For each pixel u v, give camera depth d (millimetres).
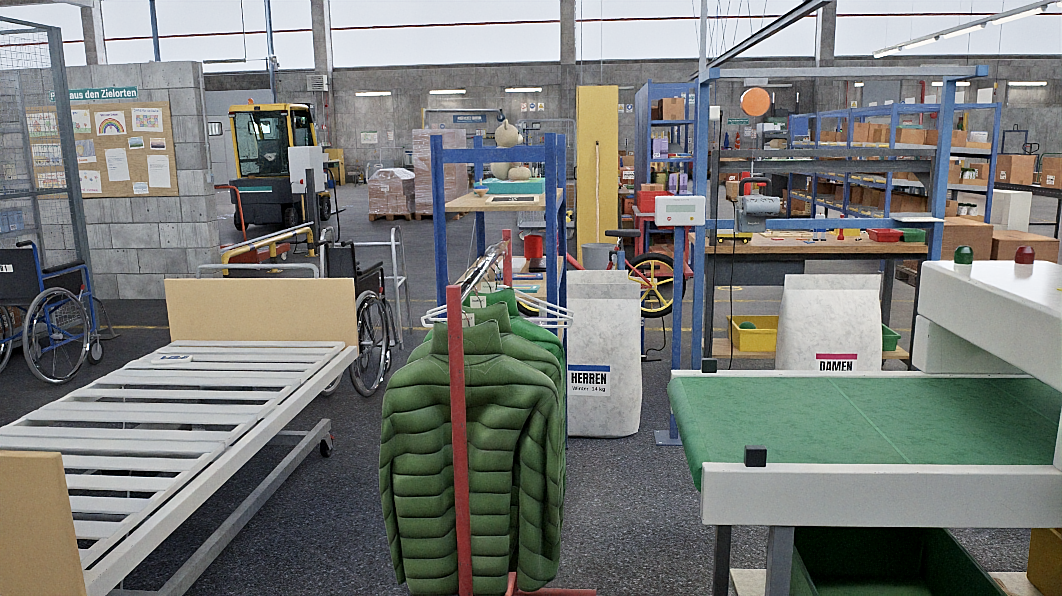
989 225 6672
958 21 24779
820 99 25173
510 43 26143
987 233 6683
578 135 7651
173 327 3698
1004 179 10198
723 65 25585
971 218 7806
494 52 26253
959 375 1966
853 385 1922
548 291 2481
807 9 7097
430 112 24761
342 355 3472
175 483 2117
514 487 1513
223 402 3270
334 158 25792
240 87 27120
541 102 26385
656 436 3655
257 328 3662
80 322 5796
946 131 3770
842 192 10023
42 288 4499
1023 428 1613
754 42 9585
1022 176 10020
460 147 14136
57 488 1575
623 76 25935
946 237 6722
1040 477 1385
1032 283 1667
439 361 1446
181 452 2334
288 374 3098
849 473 1414
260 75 26967
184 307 3670
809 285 3723
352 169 27445
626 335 3536
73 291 4804
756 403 1807
